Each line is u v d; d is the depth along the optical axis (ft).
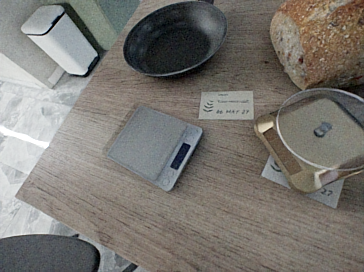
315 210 0.674
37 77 4.974
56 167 1.035
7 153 4.650
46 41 4.173
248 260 0.658
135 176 0.899
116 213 0.843
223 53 1.107
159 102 1.060
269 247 0.660
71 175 0.988
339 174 0.629
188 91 1.045
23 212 3.804
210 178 0.812
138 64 1.166
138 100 1.104
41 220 3.630
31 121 4.959
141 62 1.196
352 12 0.647
